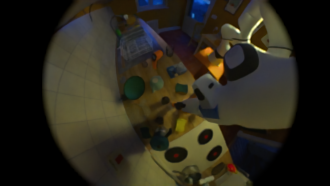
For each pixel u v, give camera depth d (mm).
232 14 503
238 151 819
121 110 350
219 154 286
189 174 185
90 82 169
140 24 790
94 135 93
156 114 405
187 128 385
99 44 271
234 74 72
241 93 53
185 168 253
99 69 256
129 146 210
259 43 392
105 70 321
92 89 173
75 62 91
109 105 257
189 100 194
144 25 768
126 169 94
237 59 66
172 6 1180
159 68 508
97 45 247
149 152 301
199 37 1437
